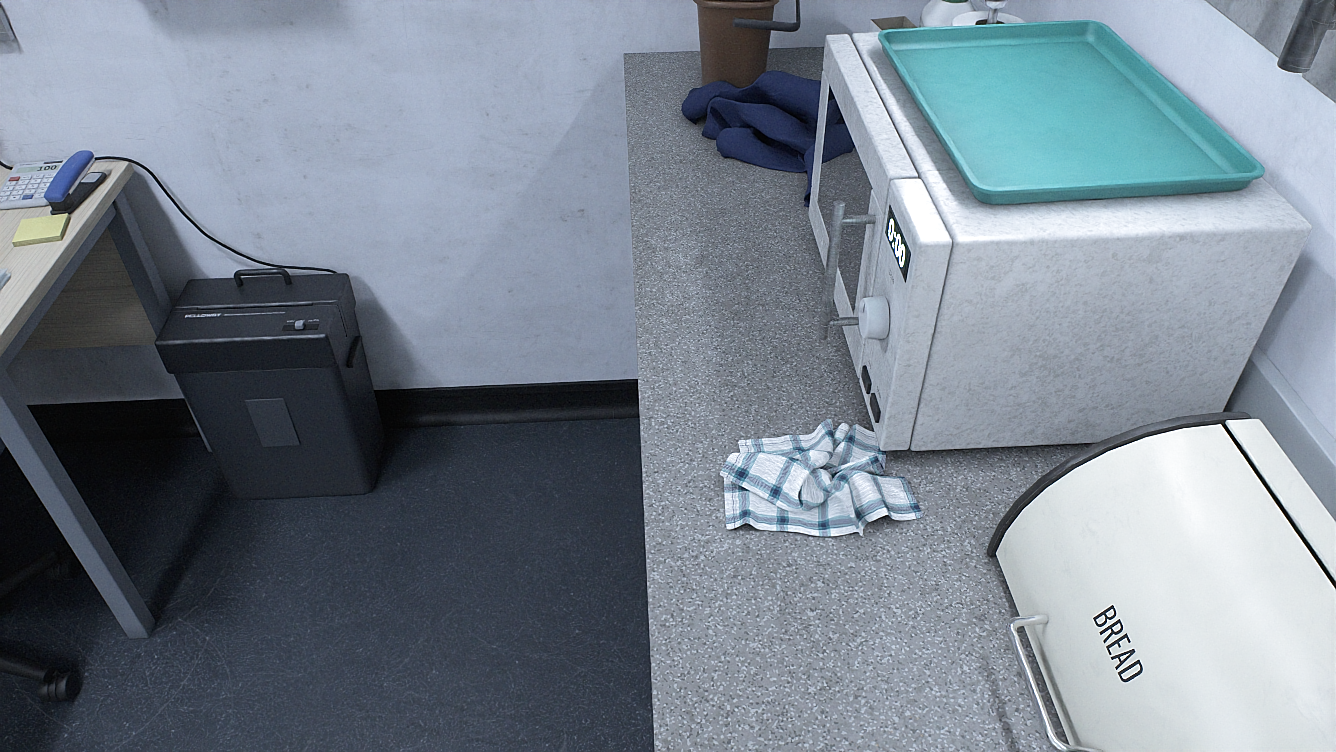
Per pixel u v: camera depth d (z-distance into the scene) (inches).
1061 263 33.80
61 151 74.85
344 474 85.37
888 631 33.81
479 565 81.23
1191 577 28.44
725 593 35.11
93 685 73.23
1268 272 34.50
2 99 71.95
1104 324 35.68
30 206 69.68
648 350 45.55
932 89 41.49
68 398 90.89
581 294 86.02
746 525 37.49
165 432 93.47
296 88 72.50
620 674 73.32
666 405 42.67
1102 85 41.55
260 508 86.32
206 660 74.73
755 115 58.11
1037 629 32.47
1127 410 38.63
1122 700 28.18
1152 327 35.89
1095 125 38.82
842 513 37.33
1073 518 32.17
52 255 65.13
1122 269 34.09
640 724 70.23
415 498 86.96
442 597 78.84
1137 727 27.46
